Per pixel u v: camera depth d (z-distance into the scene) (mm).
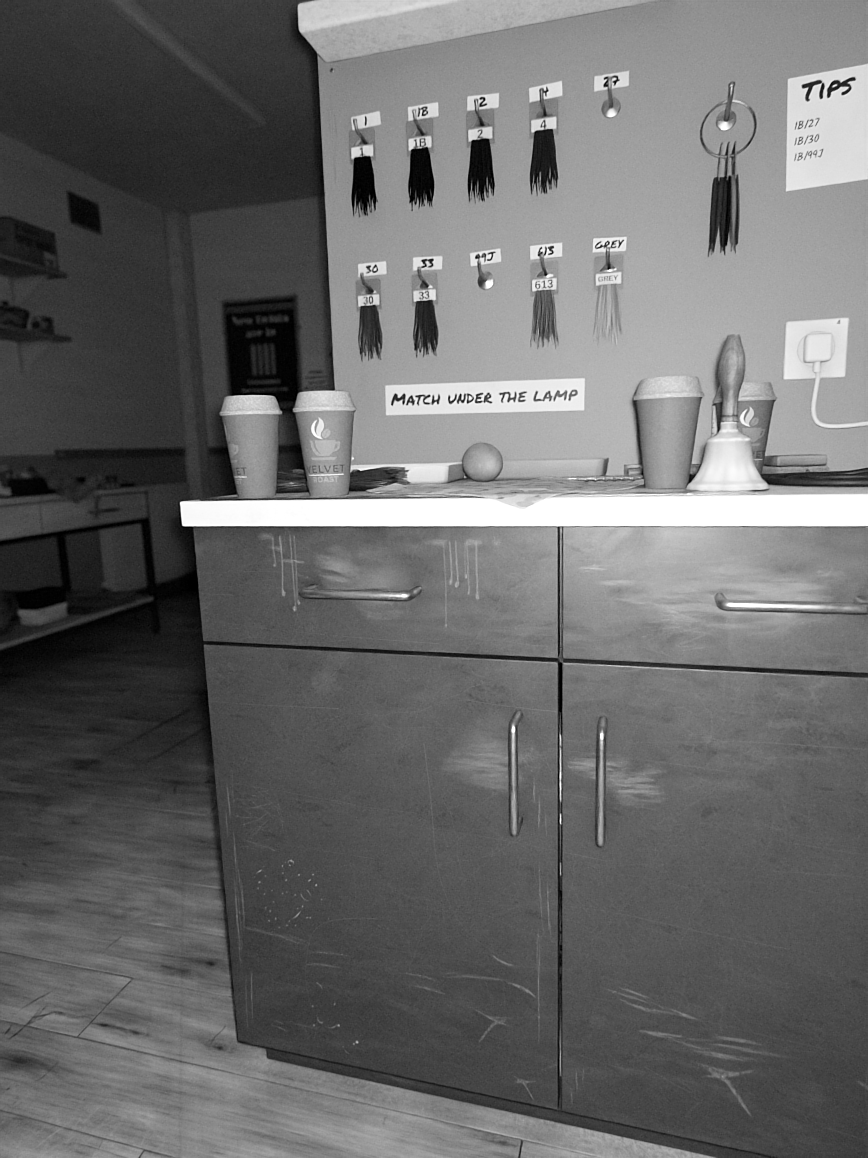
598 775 777
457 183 1184
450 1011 925
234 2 2552
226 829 970
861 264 1053
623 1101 881
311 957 969
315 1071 1087
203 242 4791
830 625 724
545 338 1189
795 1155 833
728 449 756
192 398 4870
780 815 770
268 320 4758
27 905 1514
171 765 2177
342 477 888
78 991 1267
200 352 4932
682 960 829
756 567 734
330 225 1252
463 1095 1026
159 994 1252
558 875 855
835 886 768
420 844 894
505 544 799
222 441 5010
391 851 907
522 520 769
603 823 785
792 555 723
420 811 886
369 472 975
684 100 1077
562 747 823
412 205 1187
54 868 1648
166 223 4699
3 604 2990
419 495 827
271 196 4496
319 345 4700
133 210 4425
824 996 792
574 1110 901
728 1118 848
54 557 3881
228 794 959
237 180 4215
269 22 2677
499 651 823
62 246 3893
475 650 830
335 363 1293
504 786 850
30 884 1589
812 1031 802
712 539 740
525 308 1190
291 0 2551
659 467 831
